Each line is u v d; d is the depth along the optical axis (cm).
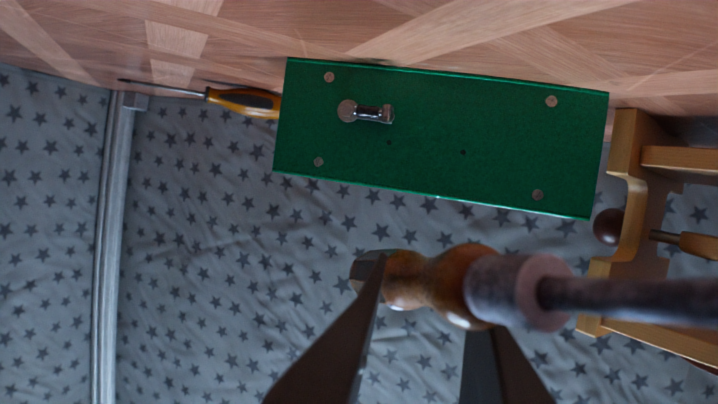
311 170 28.5
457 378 47.6
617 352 42.1
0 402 47.4
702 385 38.7
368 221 51.1
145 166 62.0
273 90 43.0
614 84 22.6
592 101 24.4
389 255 16.6
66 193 55.8
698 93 20.5
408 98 26.8
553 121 25.0
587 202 24.7
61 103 52.7
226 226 57.9
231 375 58.5
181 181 60.4
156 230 61.9
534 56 20.7
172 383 62.3
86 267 61.4
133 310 63.9
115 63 38.4
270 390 9.7
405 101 26.9
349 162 27.9
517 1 15.0
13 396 50.0
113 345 64.5
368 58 26.1
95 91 57.6
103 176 60.8
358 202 51.3
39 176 51.5
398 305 15.9
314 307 53.2
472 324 11.1
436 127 26.5
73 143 55.6
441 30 19.4
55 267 55.5
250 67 33.5
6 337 48.9
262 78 37.5
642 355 41.4
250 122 56.5
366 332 11.6
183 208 60.3
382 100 27.2
